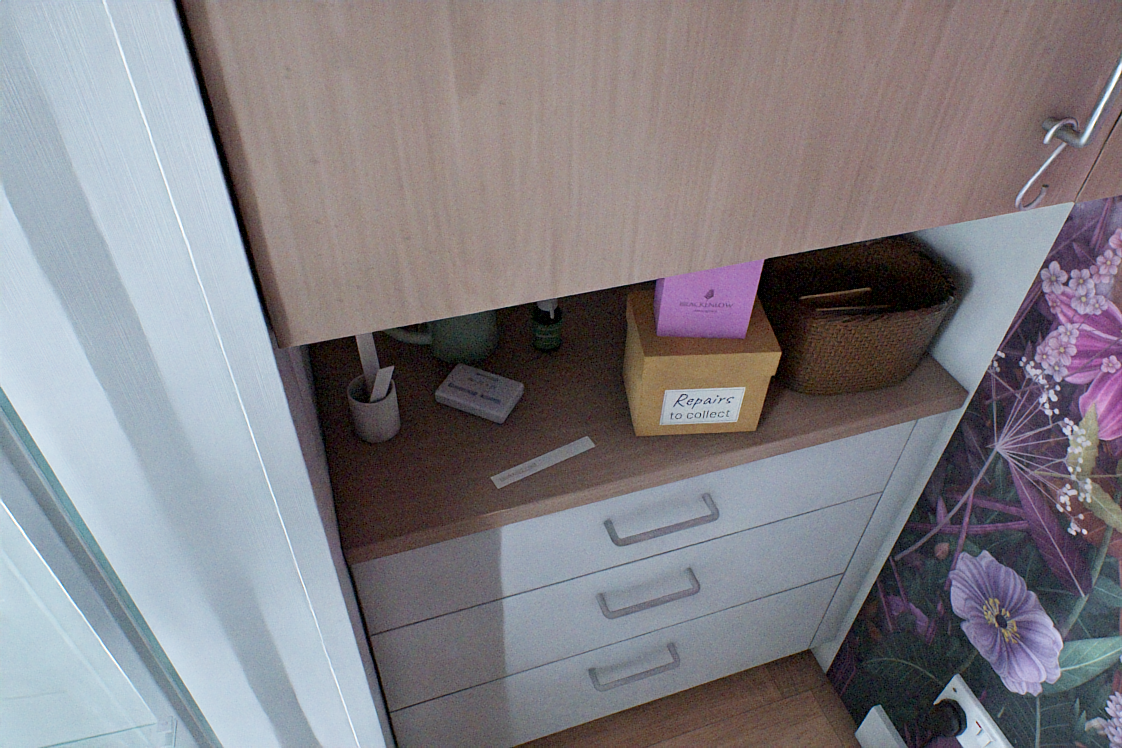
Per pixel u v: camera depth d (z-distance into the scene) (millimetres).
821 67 463
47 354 416
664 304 828
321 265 441
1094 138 524
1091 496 853
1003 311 916
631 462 890
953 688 1118
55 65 332
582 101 428
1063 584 912
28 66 329
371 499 842
